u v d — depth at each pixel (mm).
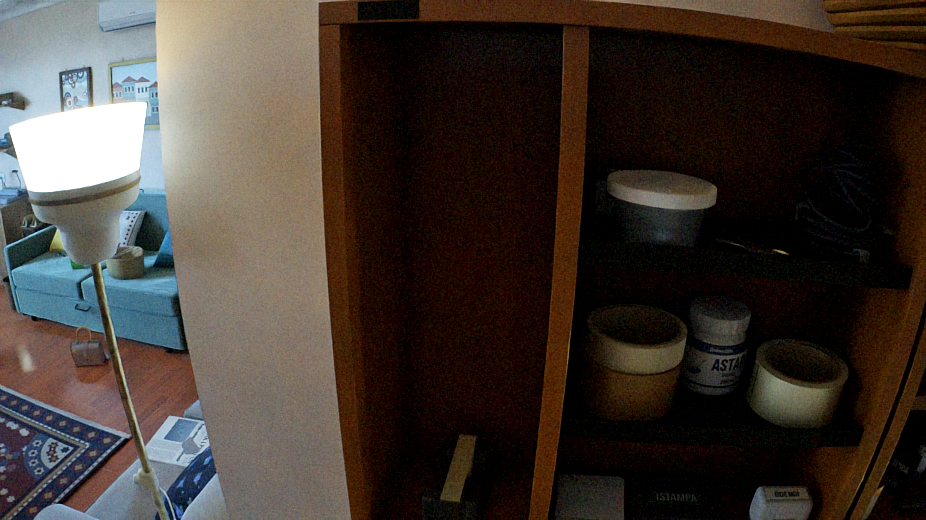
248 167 809
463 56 566
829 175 518
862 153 492
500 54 558
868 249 444
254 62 757
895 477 569
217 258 869
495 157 592
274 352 900
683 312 600
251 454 989
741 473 646
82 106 4311
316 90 752
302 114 767
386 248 582
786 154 524
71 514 1494
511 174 595
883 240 444
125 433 2775
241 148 802
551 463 507
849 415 475
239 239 849
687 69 523
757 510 510
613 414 509
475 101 579
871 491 444
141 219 4163
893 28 410
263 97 771
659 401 503
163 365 3500
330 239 478
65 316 3787
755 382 510
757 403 504
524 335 647
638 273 598
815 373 526
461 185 609
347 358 511
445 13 402
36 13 4154
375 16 413
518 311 640
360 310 523
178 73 786
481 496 609
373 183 530
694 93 529
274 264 849
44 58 4276
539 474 514
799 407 466
